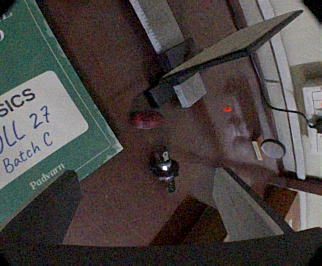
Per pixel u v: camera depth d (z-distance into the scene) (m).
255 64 0.413
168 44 0.239
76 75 0.191
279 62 0.417
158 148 0.276
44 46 0.169
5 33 0.146
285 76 0.427
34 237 0.055
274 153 0.418
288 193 0.496
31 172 0.172
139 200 0.263
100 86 0.219
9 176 0.160
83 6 0.198
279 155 0.409
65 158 0.191
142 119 0.230
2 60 0.149
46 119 0.177
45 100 0.175
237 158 0.402
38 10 0.161
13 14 0.147
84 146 0.202
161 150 0.279
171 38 0.241
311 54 0.359
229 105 0.371
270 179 0.521
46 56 0.172
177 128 0.294
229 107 0.371
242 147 0.411
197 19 0.304
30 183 0.172
